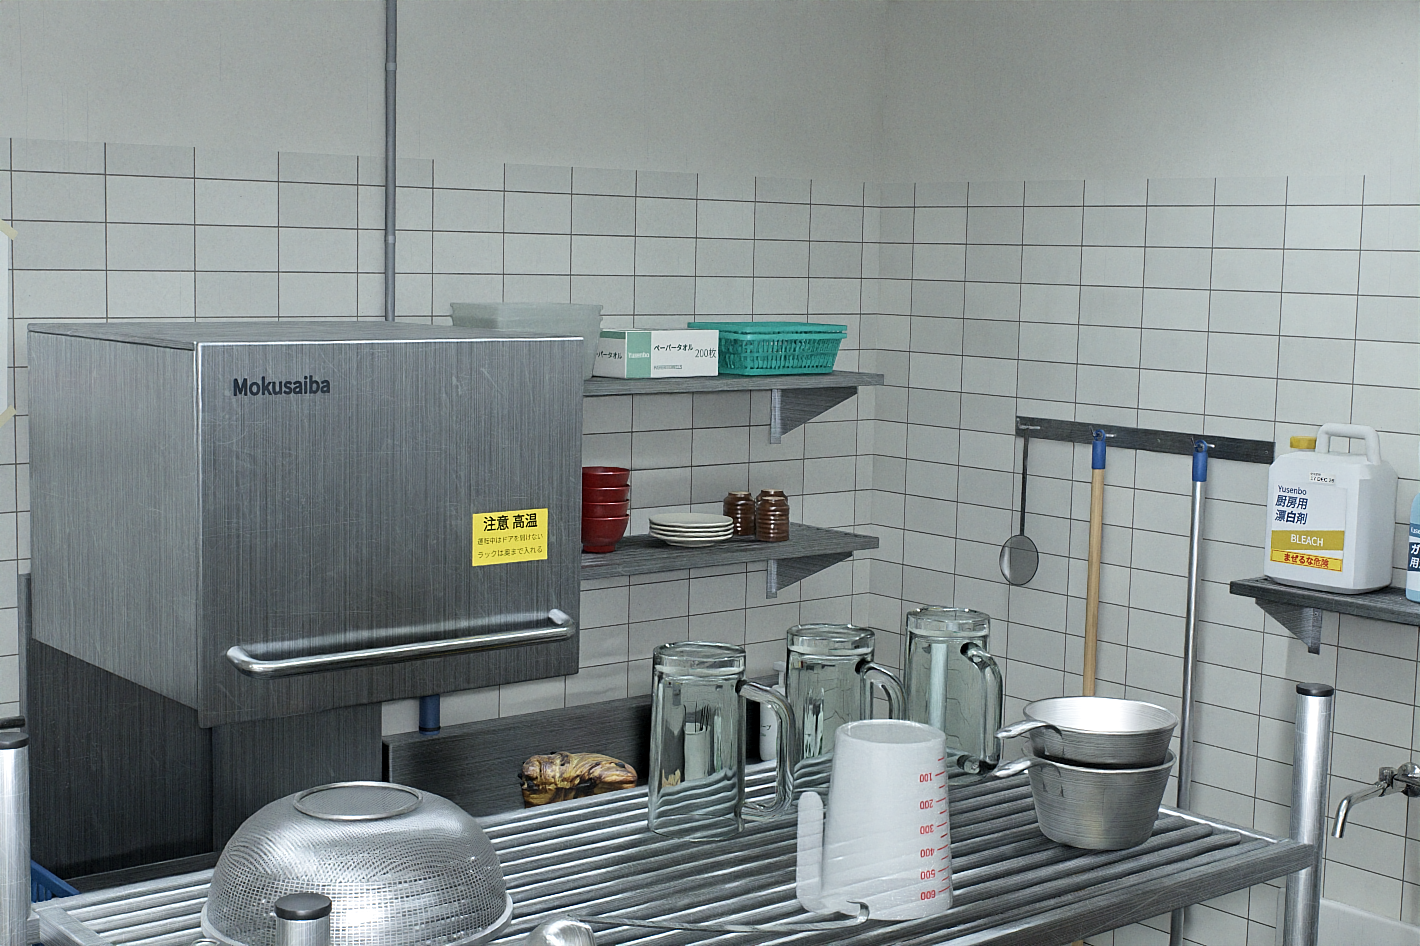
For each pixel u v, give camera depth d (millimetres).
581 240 3706
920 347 4120
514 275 3619
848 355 4172
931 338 4094
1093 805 1565
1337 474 3191
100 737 3150
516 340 2862
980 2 3940
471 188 3542
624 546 3696
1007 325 3932
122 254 3142
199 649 2596
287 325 3107
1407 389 3263
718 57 3871
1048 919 1413
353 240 3402
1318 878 1625
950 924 1423
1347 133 3323
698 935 1382
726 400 3970
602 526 3584
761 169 3969
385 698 2780
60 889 2828
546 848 1571
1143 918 1479
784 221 4022
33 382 2995
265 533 2637
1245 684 3541
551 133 3640
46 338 2946
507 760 3641
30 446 3019
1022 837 1637
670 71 3800
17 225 3030
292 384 2641
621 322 3784
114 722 3162
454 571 2833
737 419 3993
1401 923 3298
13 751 1354
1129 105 3671
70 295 3094
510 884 1482
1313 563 3231
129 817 3194
